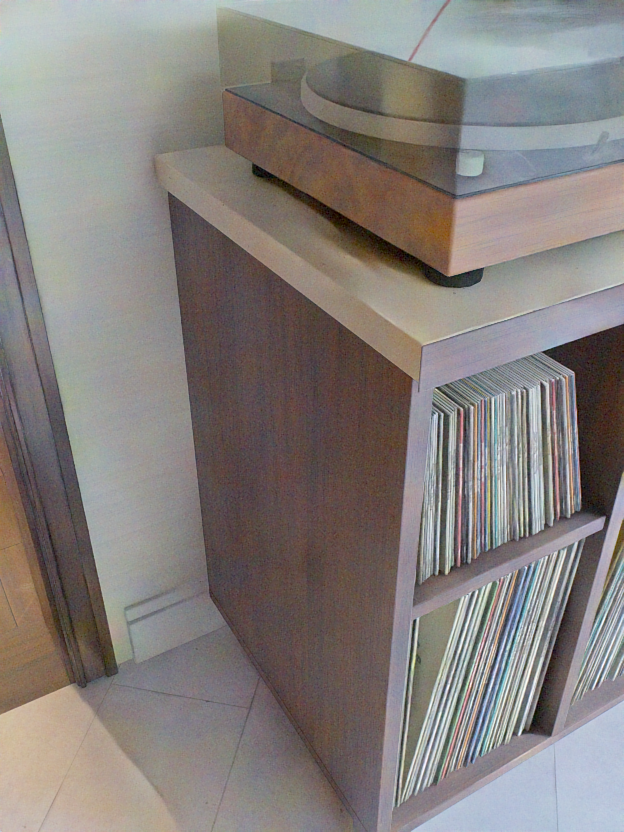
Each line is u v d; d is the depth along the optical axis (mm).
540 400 684
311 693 931
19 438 924
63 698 1164
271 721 1132
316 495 753
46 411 929
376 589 698
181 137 864
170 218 882
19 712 1145
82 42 769
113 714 1142
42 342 880
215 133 881
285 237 655
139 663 1215
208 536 1123
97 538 1075
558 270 601
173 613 1198
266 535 909
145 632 1188
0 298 838
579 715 1024
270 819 1016
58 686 1181
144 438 1034
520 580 810
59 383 934
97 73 790
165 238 912
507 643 862
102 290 904
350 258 620
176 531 1141
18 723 1131
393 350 543
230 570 1077
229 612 1143
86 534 1040
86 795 1043
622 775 1064
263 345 759
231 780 1060
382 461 622
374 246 639
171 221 882
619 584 938
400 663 727
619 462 764
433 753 905
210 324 869
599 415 769
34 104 775
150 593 1175
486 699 902
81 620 1116
